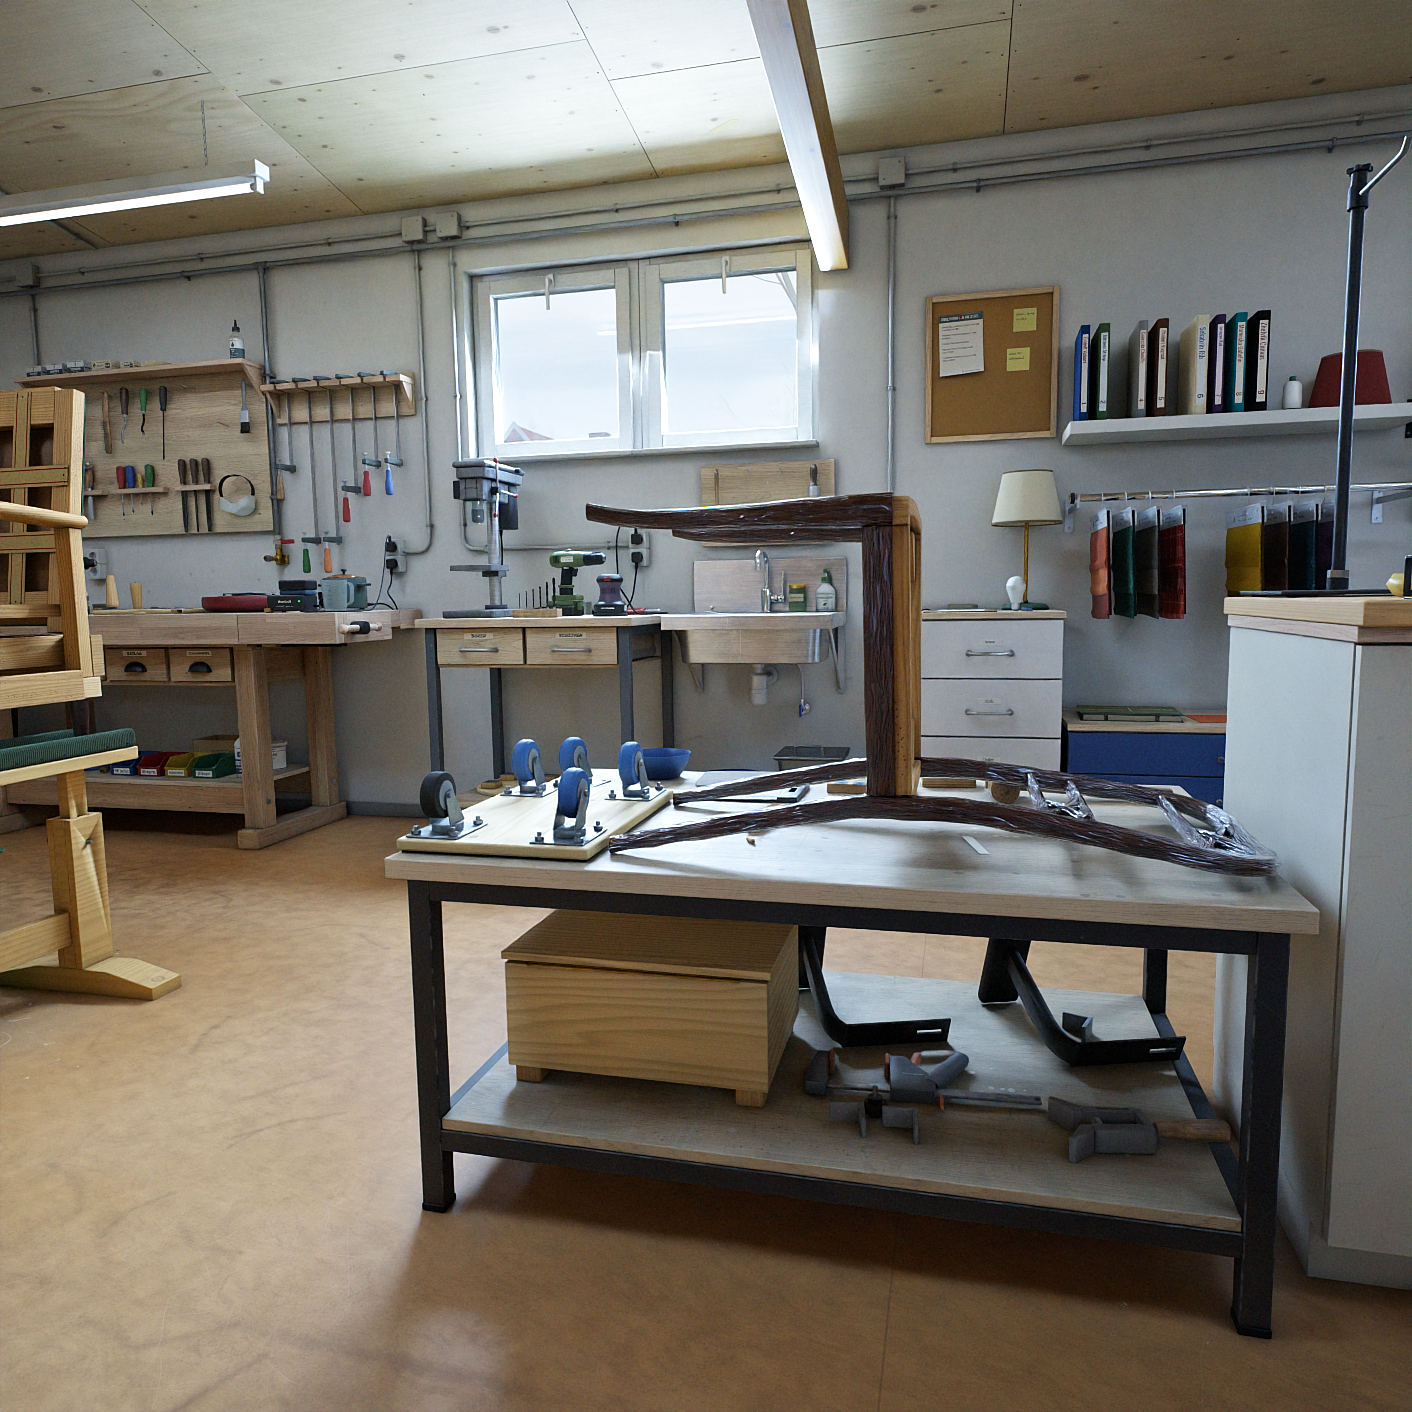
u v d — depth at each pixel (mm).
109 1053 2086
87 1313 1322
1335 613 1259
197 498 4361
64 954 2409
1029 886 1265
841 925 1319
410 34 3015
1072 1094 1549
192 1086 1938
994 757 3223
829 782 1702
